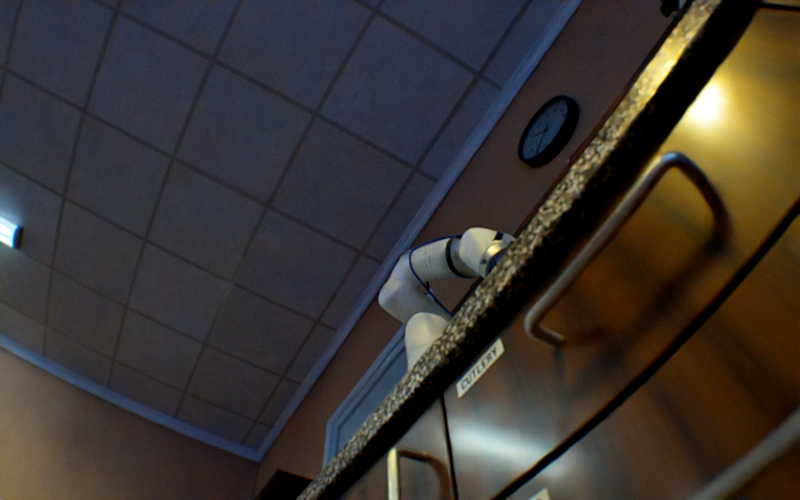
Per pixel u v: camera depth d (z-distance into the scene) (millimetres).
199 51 2023
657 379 242
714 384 207
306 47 2072
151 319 2780
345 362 2641
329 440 2217
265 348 2952
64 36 1885
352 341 2712
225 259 2602
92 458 2636
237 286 2697
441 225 2284
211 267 2622
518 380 358
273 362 3018
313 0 1966
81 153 2201
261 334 2892
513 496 295
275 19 1992
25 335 2795
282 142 2294
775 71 247
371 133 2310
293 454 2721
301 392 3139
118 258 2542
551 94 1834
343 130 2288
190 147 2258
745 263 222
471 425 383
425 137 2341
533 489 282
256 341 2919
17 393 2595
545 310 315
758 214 226
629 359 268
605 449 249
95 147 2195
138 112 2134
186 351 2931
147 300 2707
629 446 235
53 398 2770
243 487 3209
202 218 2462
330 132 2290
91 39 1917
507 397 360
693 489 187
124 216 2412
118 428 2950
